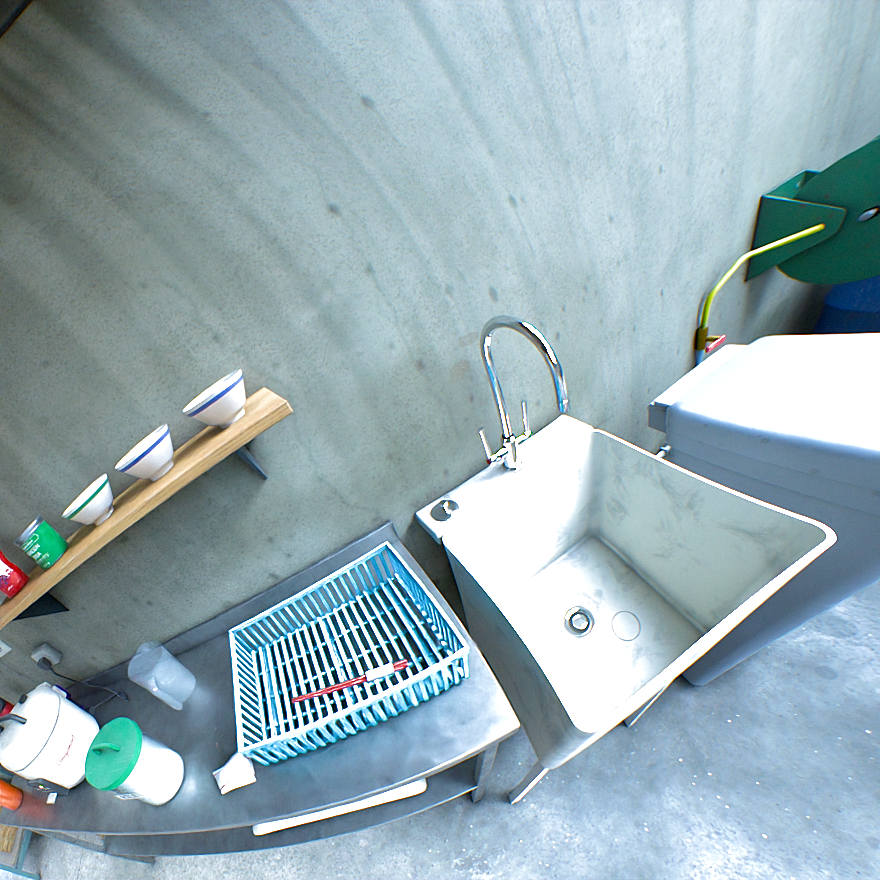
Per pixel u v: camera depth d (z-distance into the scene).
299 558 0.774
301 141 0.259
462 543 0.576
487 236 0.284
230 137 0.271
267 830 0.827
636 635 0.284
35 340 0.522
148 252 0.427
